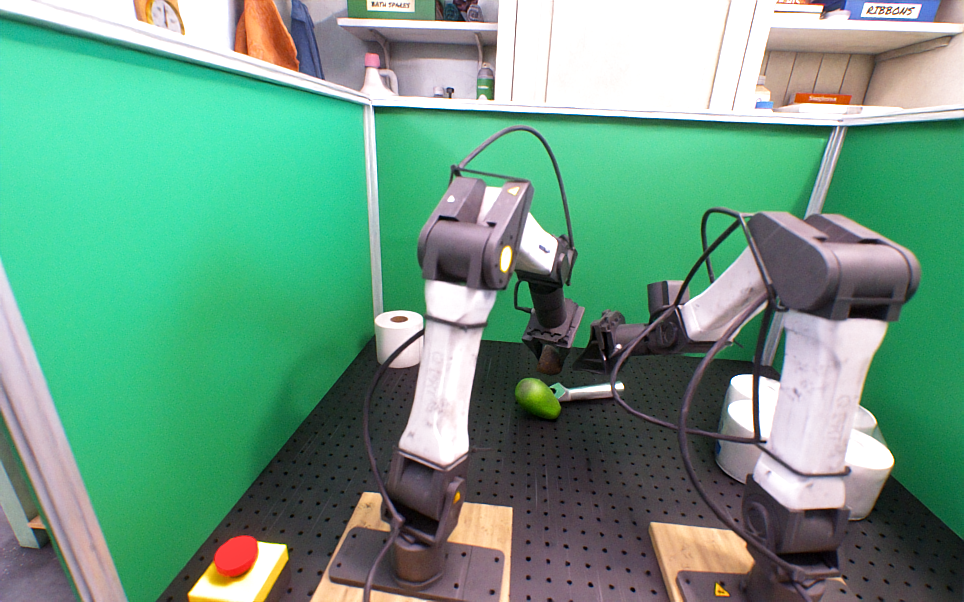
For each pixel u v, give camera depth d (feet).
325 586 1.585
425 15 4.119
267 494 2.050
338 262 2.914
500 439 2.513
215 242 1.729
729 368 3.488
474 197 1.578
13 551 4.528
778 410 1.467
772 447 1.485
